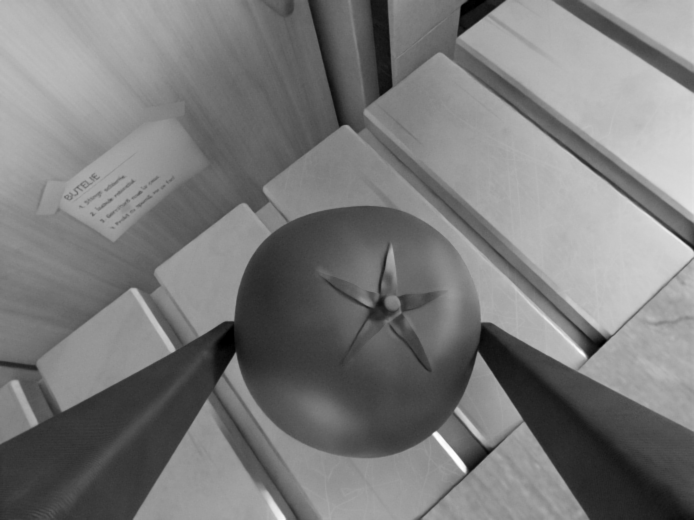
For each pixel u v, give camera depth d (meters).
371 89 0.419
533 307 0.145
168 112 0.326
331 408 0.093
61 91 0.266
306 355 0.093
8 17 0.224
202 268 0.164
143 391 0.075
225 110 0.364
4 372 0.399
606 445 0.060
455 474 0.131
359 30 0.352
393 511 0.130
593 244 0.150
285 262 0.099
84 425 0.063
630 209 0.153
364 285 0.099
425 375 0.095
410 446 0.103
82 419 0.065
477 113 0.173
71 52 0.255
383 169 0.169
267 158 0.445
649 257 0.146
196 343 0.101
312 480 0.135
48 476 0.052
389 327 0.097
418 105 0.178
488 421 0.135
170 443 0.076
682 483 0.051
